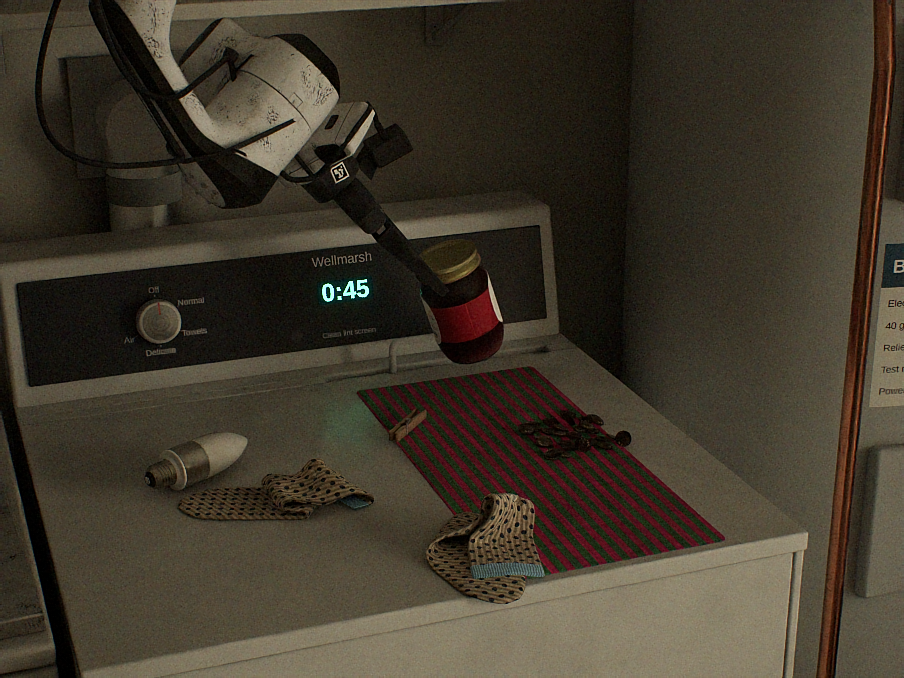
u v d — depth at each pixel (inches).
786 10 65.00
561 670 55.77
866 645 75.11
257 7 65.15
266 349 72.29
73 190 75.38
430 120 80.64
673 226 72.05
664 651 57.16
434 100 80.34
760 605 58.04
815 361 69.85
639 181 74.42
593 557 55.58
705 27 67.62
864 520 72.28
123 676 49.42
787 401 70.88
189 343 71.04
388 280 73.95
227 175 56.72
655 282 74.15
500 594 53.12
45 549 59.29
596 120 84.01
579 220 85.74
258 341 72.12
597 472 62.20
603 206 85.97
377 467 62.88
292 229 72.91
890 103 61.48
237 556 55.91
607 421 67.11
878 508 71.66
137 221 73.33
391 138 63.82
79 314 69.25
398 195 81.45
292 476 60.42
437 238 74.57
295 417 67.71
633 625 56.23
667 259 72.92
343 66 78.01
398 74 79.17
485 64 80.65
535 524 58.00
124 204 73.12
